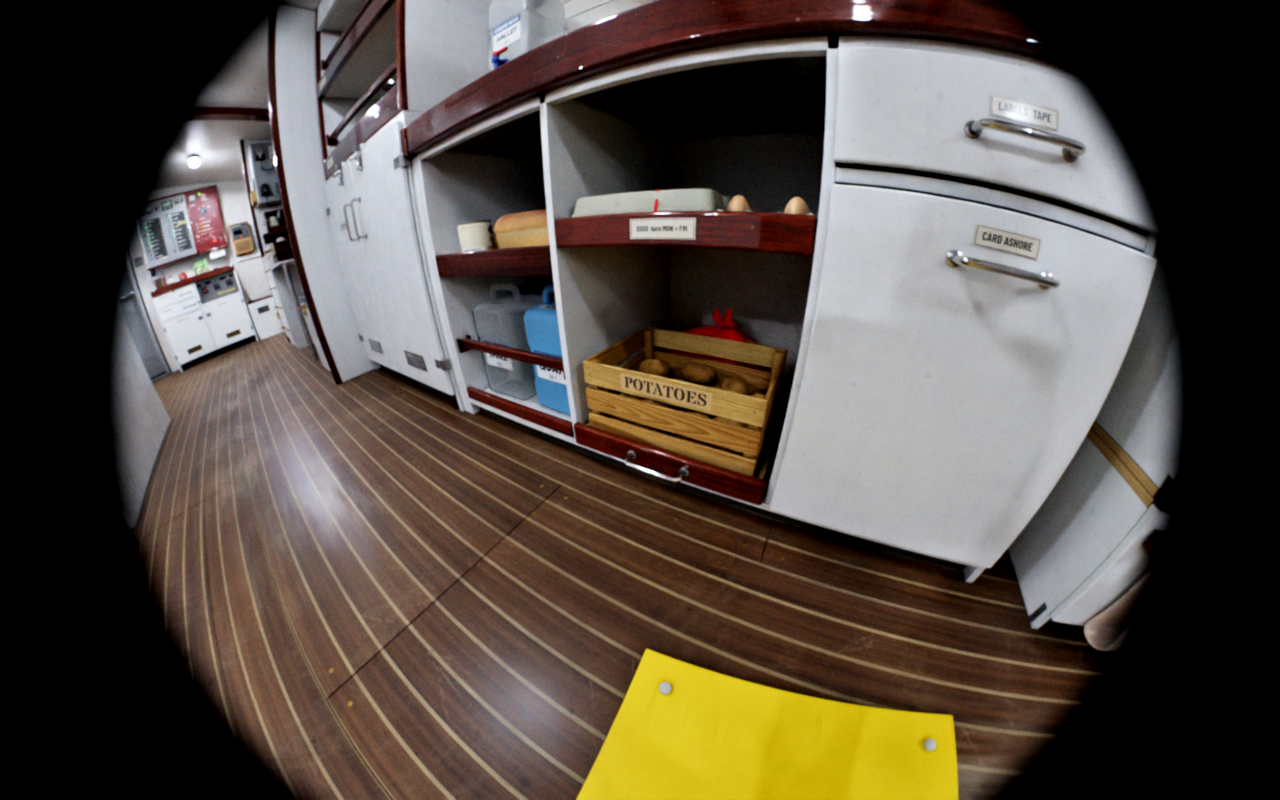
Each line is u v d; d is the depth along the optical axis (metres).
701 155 0.870
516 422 1.031
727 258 0.979
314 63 0.776
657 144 0.846
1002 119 0.211
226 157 1.499
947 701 0.304
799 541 0.629
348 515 0.661
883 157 0.305
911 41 0.230
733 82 0.469
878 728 0.296
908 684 0.347
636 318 0.976
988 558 0.418
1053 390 0.291
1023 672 0.292
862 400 0.448
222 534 0.519
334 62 0.708
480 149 0.816
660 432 0.749
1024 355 0.302
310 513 0.647
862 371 0.432
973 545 0.427
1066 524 0.358
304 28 0.652
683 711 0.358
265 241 1.844
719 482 0.654
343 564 0.538
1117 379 0.295
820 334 0.442
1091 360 0.247
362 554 0.569
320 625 0.411
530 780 0.277
